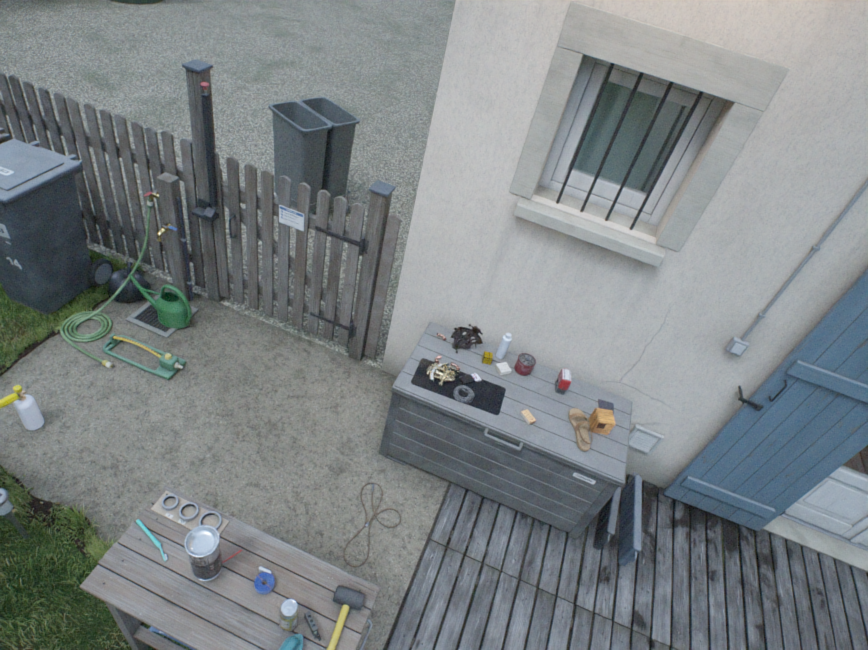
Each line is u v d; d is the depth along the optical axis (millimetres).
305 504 2857
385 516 2892
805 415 2637
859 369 2402
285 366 3512
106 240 3870
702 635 2730
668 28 1970
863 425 2566
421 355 2922
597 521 3086
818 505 3256
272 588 1831
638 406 3070
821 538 3301
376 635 2462
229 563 1873
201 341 3531
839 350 2380
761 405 2670
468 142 2496
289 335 3717
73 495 2658
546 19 2090
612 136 2308
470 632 2540
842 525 3273
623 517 3084
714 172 2201
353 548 2735
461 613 2596
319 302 3461
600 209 2596
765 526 3290
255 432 3115
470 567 2769
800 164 2080
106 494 2693
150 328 3513
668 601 2830
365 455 3142
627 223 2553
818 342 2390
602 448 2689
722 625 2787
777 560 3131
